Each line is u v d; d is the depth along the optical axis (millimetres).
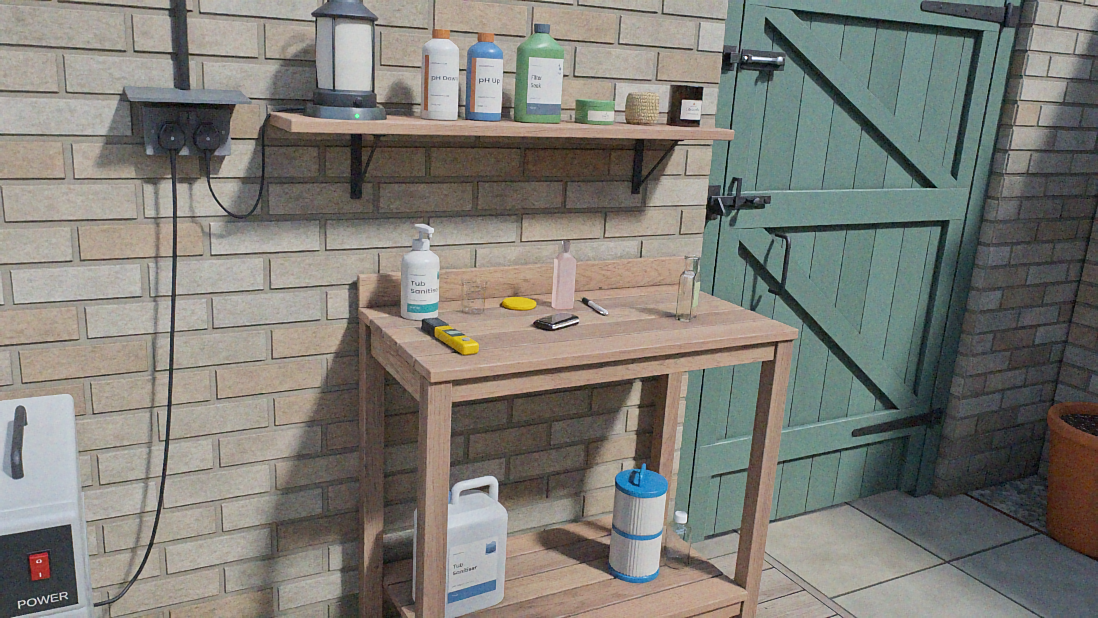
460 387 1565
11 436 1308
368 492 1941
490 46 1755
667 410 2288
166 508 1815
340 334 1889
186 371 1762
